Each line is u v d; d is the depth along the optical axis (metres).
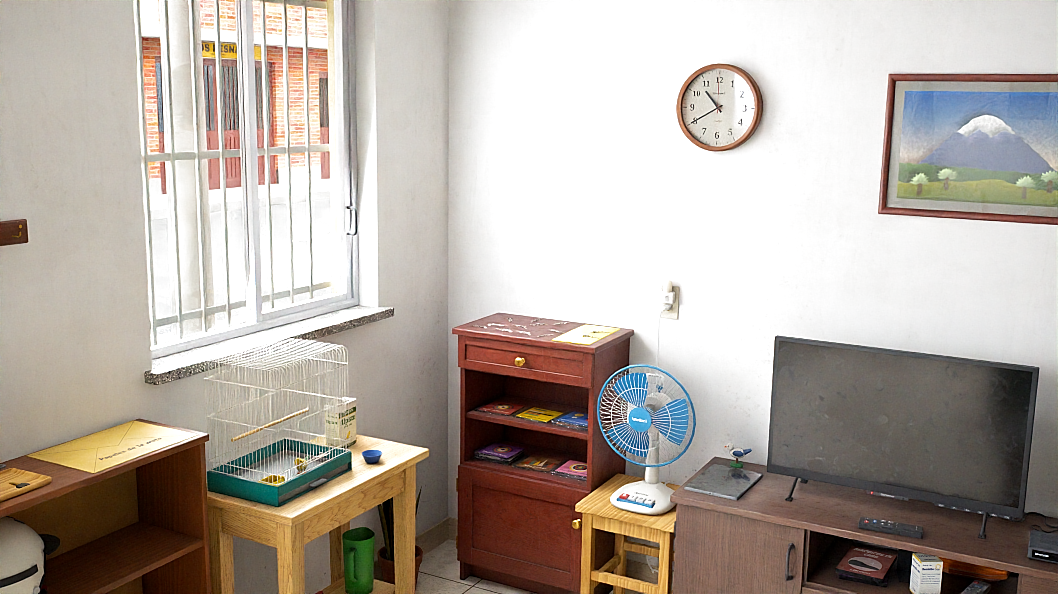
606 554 3.753
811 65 3.297
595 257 3.759
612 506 3.434
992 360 3.175
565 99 3.721
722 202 3.503
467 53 3.882
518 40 3.774
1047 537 2.875
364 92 3.582
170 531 2.761
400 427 3.893
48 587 2.442
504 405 3.849
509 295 3.955
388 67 3.609
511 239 3.914
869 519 3.023
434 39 3.831
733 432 3.610
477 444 3.883
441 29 3.864
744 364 3.553
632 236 3.678
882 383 3.103
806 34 3.290
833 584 3.092
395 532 3.218
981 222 3.131
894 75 3.164
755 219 3.458
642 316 3.707
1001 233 3.109
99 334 2.672
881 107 3.216
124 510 2.778
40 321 2.519
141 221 2.752
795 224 3.398
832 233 3.346
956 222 3.164
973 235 3.147
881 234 3.274
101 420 2.704
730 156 3.466
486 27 3.828
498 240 3.942
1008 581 3.128
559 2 3.675
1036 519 3.092
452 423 4.173
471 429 3.834
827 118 3.299
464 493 3.810
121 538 2.714
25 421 2.510
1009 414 2.948
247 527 2.806
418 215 3.856
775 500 3.209
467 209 3.986
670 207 3.594
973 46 3.069
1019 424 2.939
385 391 3.787
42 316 2.522
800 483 3.354
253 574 3.270
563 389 3.896
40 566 2.326
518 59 3.785
